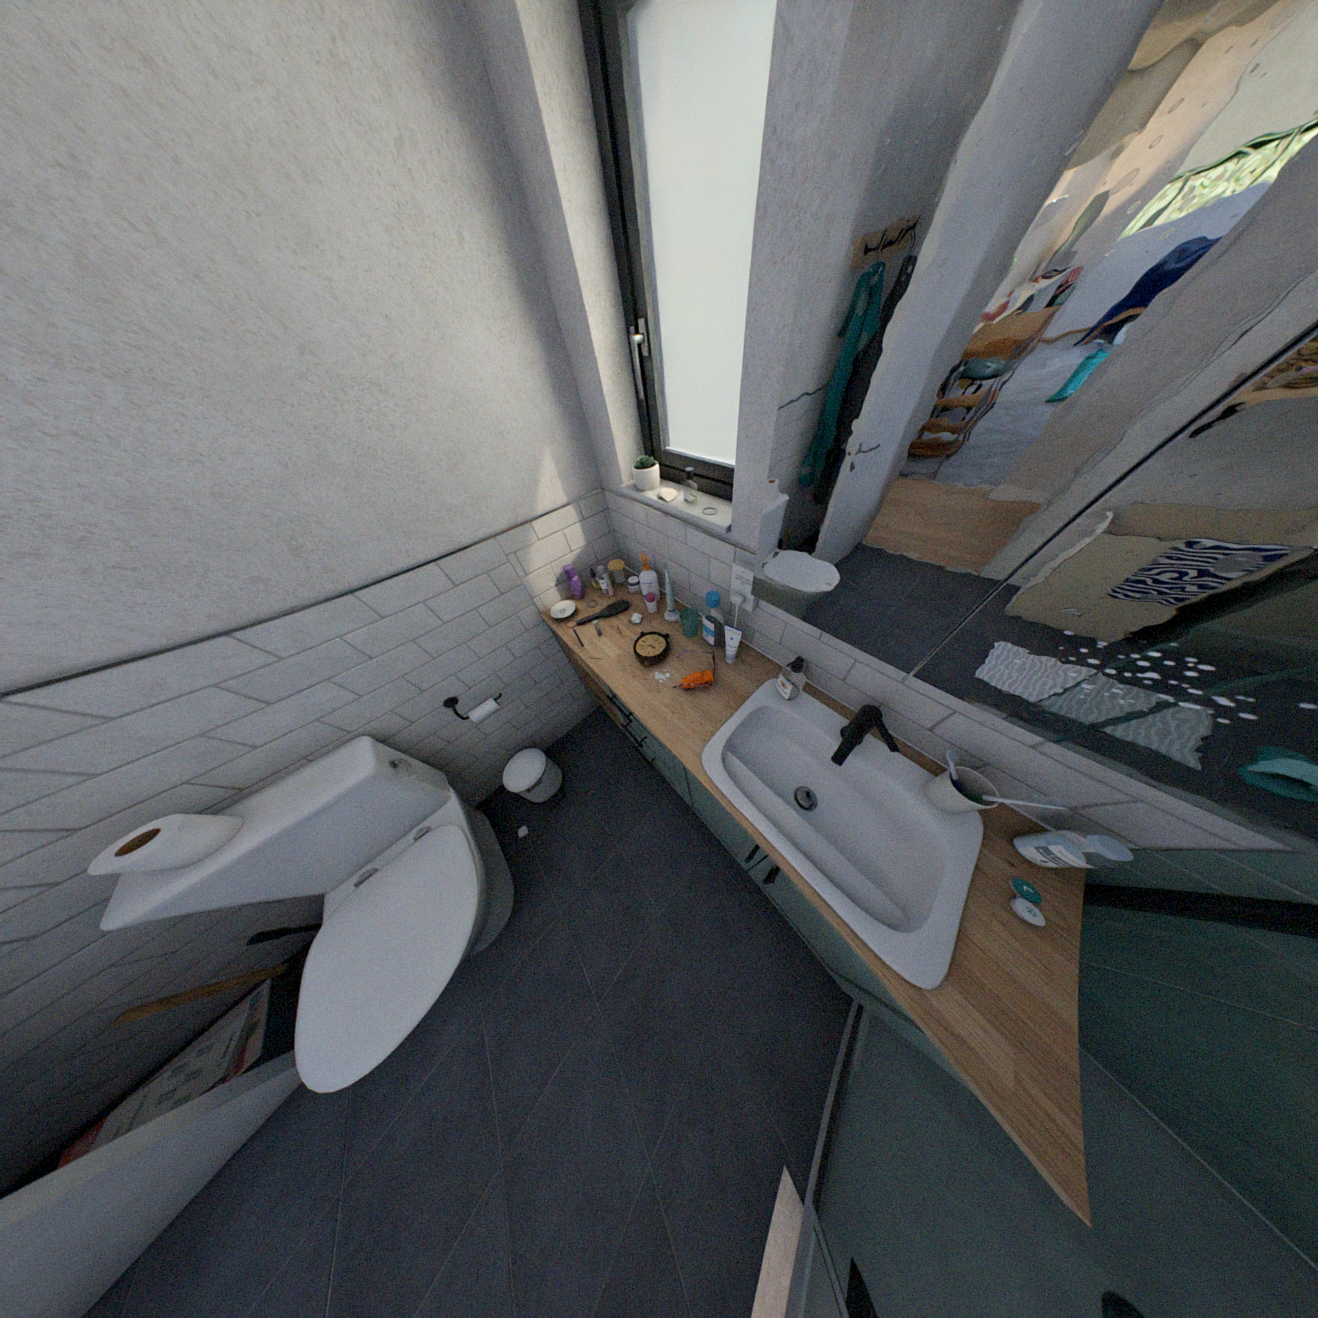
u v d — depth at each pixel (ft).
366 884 3.455
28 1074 3.423
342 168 2.039
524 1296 3.040
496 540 3.322
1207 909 1.869
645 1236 3.065
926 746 2.489
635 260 2.475
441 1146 3.414
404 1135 3.487
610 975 3.833
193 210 1.881
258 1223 3.440
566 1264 3.063
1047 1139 1.590
